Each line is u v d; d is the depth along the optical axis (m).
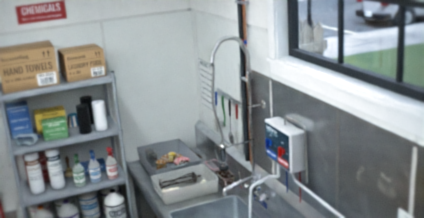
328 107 2.637
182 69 4.346
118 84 4.165
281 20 2.974
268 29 3.040
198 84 4.387
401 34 2.174
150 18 4.122
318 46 4.883
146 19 4.111
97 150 4.245
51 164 3.770
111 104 4.185
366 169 2.433
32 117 3.966
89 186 3.867
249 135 3.523
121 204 4.021
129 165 4.277
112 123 3.971
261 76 3.267
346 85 2.454
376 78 2.356
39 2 3.762
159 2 4.115
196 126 4.484
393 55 10.459
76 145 4.164
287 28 3.003
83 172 3.859
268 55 3.135
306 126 2.874
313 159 2.869
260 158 3.511
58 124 3.694
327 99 2.634
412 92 2.156
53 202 4.215
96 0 3.920
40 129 3.840
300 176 3.006
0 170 3.976
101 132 3.799
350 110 2.469
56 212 4.099
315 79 2.648
